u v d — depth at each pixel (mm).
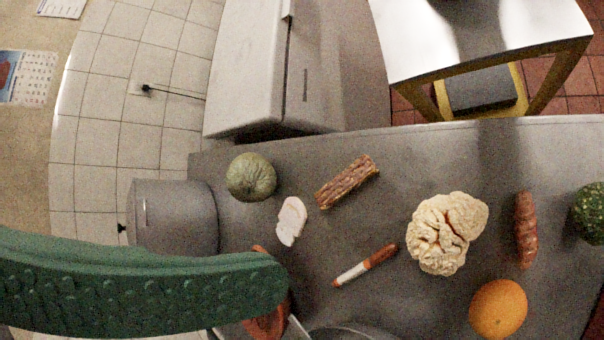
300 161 394
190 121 977
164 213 531
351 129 819
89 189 630
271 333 369
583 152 99
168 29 855
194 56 972
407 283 235
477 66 277
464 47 266
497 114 646
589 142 93
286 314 333
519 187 156
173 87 908
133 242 459
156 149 858
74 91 566
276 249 428
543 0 144
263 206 469
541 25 161
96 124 655
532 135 147
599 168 82
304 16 645
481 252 177
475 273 177
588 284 67
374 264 258
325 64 716
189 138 975
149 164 834
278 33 561
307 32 654
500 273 156
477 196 190
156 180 618
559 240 112
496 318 108
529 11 170
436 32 299
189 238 562
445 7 281
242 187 383
